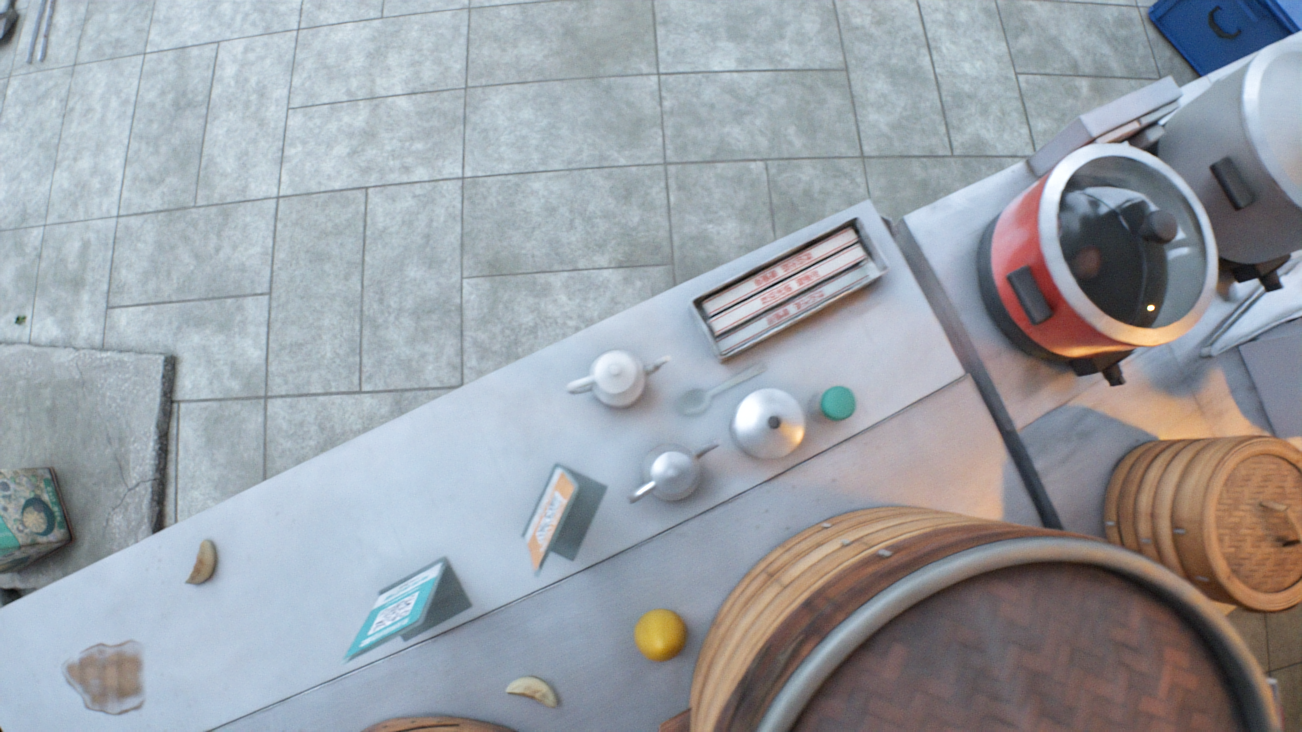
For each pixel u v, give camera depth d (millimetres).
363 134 1680
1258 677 420
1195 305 630
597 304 1600
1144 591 452
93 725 701
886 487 772
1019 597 447
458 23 1746
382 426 780
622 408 776
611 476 774
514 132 1682
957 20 1772
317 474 768
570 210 1643
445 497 766
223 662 722
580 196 1651
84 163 1663
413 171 1660
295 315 1587
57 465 1460
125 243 1619
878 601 435
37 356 1512
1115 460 779
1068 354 728
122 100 1702
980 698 424
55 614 726
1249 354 789
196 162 1664
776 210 1650
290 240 1623
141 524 1439
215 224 1630
